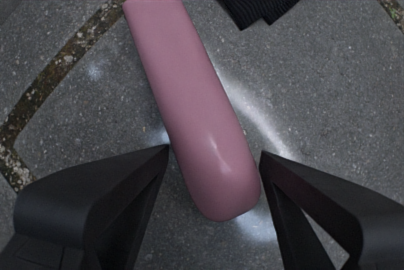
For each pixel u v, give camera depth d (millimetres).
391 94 159
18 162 151
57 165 152
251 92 156
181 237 154
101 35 153
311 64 157
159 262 154
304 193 76
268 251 156
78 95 153
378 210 52
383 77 159
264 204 156
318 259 79
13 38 151
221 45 155
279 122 156
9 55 151
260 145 156
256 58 156
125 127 154
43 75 152
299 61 157
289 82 157
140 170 82
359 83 158
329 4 158
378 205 54
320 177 79
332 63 158
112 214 62
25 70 152
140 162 86
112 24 154
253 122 156
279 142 156
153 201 105
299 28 157
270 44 156
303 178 78
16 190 151
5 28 151
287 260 84
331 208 60
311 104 157
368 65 159
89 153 153
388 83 159
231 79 156
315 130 157
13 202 151
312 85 157
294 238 85
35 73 152
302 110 157
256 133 156
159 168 109
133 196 78
